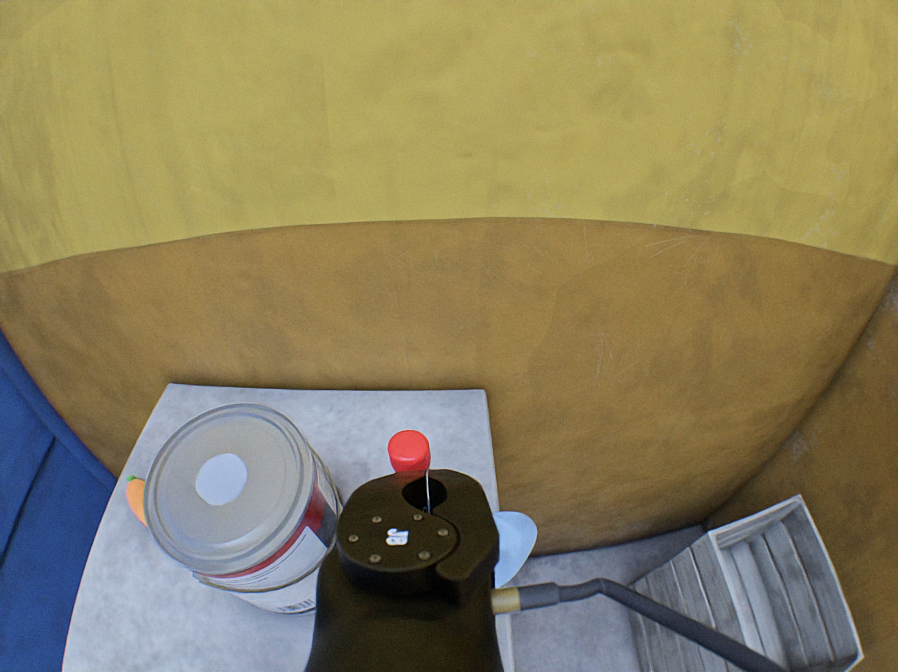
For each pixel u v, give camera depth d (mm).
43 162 243
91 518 637
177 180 308
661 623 88
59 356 449
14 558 294
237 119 281
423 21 247
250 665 210
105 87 220
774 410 649
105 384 498
